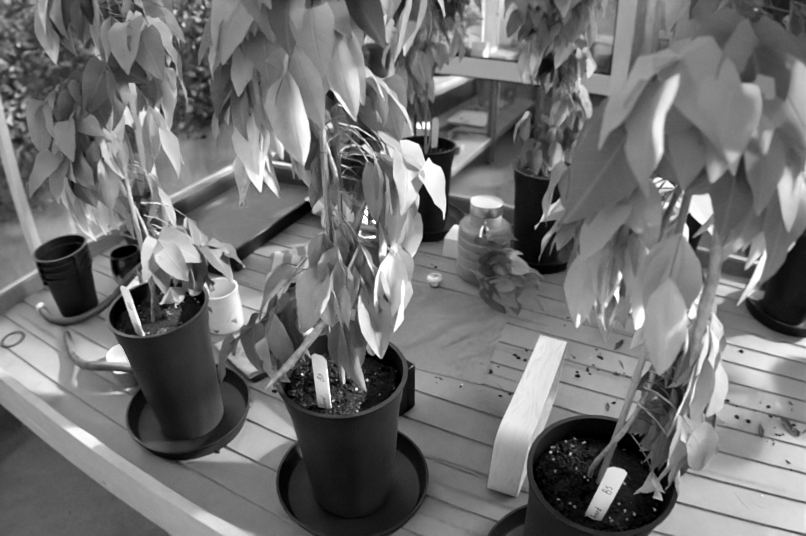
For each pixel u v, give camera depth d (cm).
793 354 101.2
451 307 117.0
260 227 149.1
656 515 49.4
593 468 51.1
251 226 149.7
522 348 105.7
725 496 72.8
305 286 52.5
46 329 107.7
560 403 92.1
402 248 55.3
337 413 61.4
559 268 128.4
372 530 70.4
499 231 117.6
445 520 72.3
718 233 27.0
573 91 121.5
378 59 300.0
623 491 51.7
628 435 57.0
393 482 77.6
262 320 57.9
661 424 46.0
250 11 36.9
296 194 168.9
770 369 97.5
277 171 177.1
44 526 141.2
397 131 56.6
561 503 50.8
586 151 30.1
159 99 61.2
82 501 151.5
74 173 57.5
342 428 59.8
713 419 47.9
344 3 37.3
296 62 39.9
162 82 63.7
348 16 37.6
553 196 121.5
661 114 23.4
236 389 94.0
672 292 31.0
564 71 115.0
